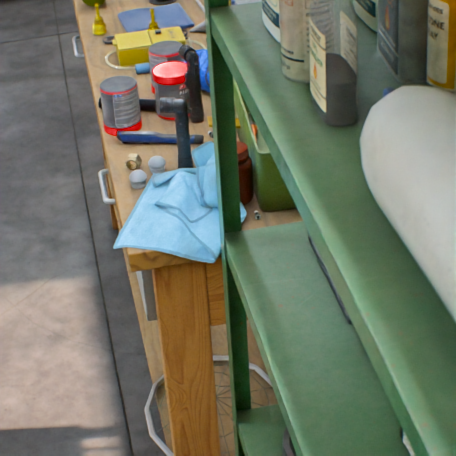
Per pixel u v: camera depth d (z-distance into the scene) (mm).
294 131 1194
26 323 3092
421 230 880
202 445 2062
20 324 3089
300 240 1693
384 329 900
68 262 3336
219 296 1879
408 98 978
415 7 1227
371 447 1310
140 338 3009
